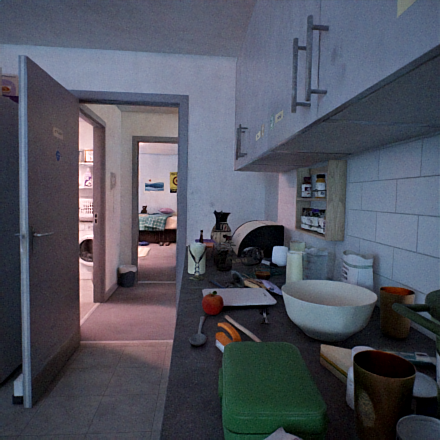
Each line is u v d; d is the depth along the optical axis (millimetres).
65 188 2331
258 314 947
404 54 416
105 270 3782
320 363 669
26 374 1848
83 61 2572
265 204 2741
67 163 2361
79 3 1955
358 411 438
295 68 747
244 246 1835
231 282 1186
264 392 441
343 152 1202
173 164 9251
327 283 929
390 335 786
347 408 524
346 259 1007
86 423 1760
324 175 1419
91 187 4985
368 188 1108
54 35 2360
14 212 2191
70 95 2392
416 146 868
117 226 4425
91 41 2445
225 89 2685
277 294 1148
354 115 668
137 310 3536
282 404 415
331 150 1160
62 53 2554
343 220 1276
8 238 2123
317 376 619
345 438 457
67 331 2400
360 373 430
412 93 521
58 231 2219
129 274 4385
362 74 521
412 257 877
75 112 2501
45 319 2034
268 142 1183
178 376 611
